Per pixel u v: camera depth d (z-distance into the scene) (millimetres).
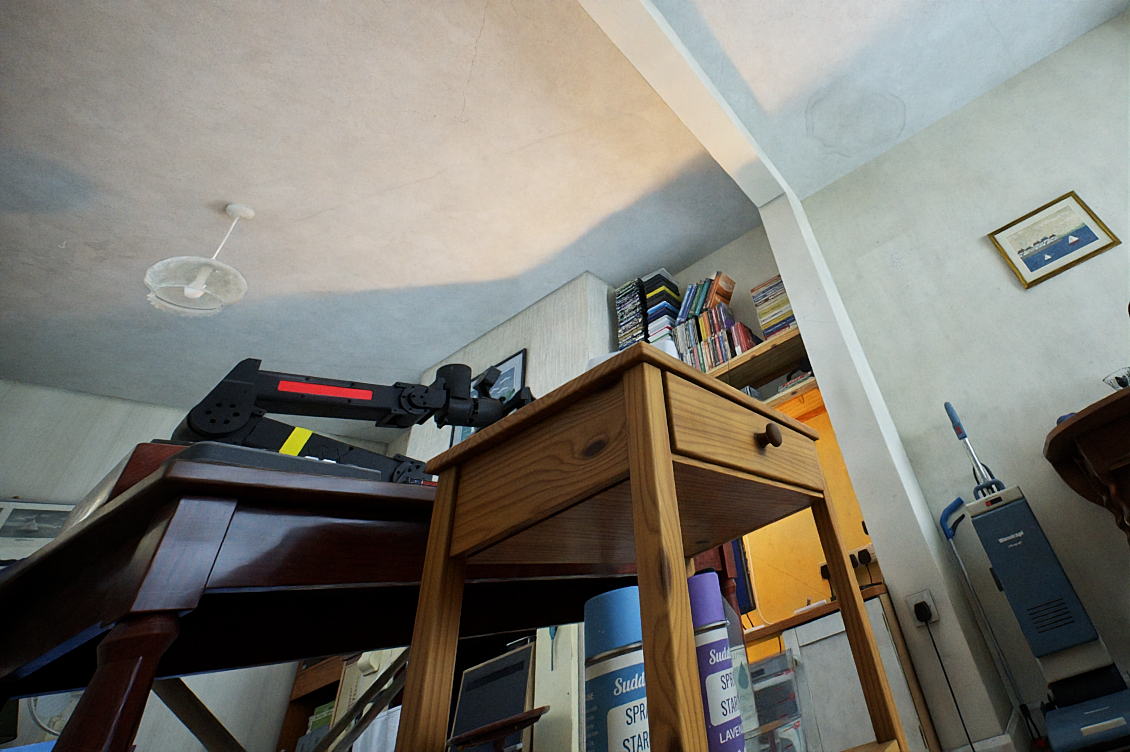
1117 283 2183
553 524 529
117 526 480
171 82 1873
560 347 3001
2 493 2497
